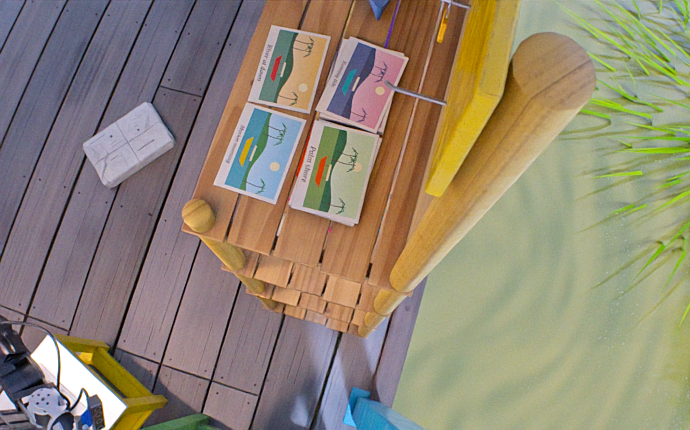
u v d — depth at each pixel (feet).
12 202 7.344
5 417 4.342
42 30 7.898
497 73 0.925
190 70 7.735
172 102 7.637
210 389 6.868
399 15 3.370
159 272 7.160
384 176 3.158
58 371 3.784
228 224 3.102
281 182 3.142
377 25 3.353
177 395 6.851
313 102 3.246
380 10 3.231
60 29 7.894
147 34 7.862
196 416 6.388
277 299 5.448
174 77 7.714
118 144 7.338
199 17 7.912
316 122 3.173
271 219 3.105
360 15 3.367
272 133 3.201
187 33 7.858
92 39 7.854
